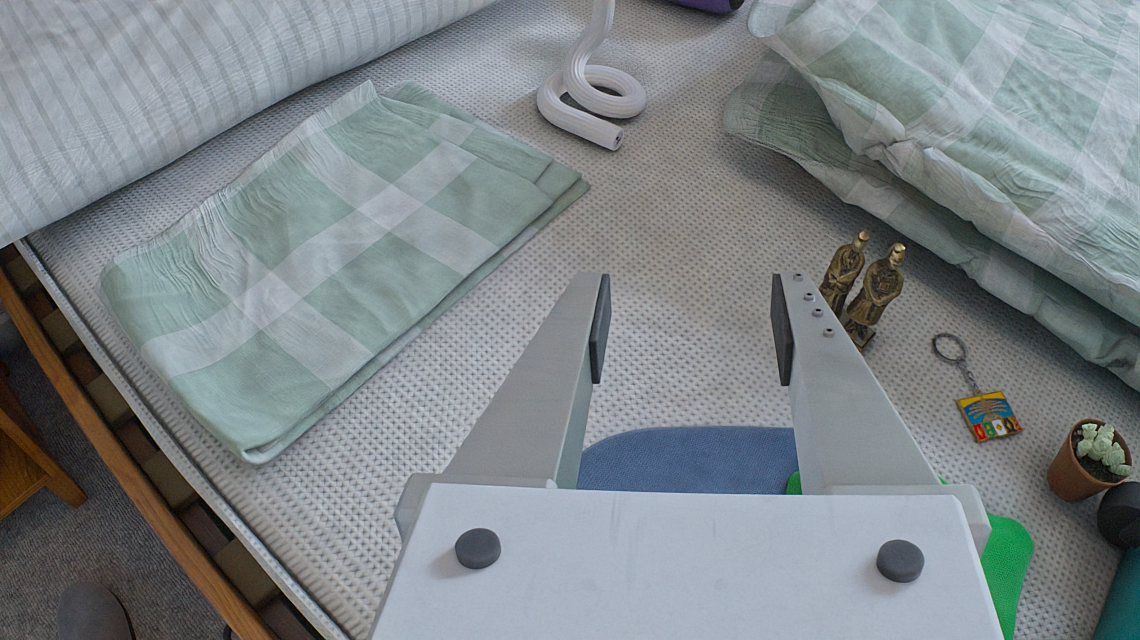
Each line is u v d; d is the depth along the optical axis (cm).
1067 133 60.6
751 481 50.6
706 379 56.6
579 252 63.8
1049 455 52.9
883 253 64.8
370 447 52.1
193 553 61.3
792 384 17.0
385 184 66.5
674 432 53.0
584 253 63.7
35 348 73.7
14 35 62.5
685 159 71.8
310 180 65.7
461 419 53.8
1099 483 46.3
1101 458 48.2
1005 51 66.2
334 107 69.7
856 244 52.8
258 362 54.2
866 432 13.7
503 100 76.4
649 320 59.9
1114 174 57.4
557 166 69.1
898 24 63.4
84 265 62.4
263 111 74.7
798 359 16.1
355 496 50.0
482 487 10.8
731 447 52.3
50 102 57.9
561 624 8.7
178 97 62.4
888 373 57.1
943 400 55.7
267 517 49.8
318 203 64.0
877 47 60.2
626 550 9.6
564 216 66.1
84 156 58.3
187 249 60.1
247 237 62.0
